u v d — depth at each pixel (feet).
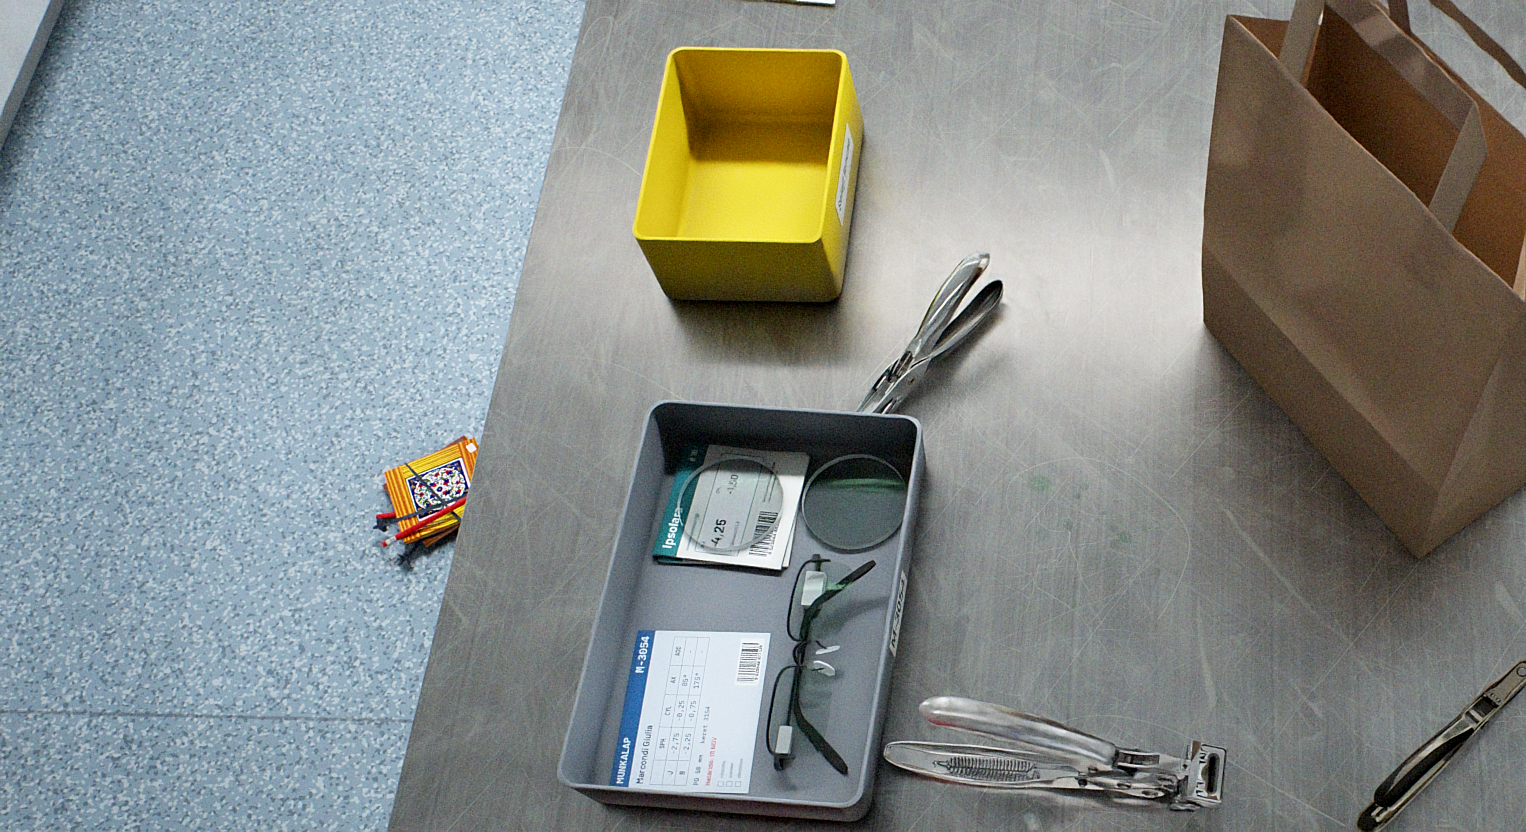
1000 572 3.097
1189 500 3.164
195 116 7.346
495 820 2.885
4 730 6.055
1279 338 3.003
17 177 7.196
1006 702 2.981
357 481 6.517
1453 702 2.979
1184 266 3.408
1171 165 3.526
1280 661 3.015
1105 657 3.019
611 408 3.259
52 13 7.570
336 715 6.078
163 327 6.844
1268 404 3.259
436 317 6.863
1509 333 2.361
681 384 3.283
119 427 6.630
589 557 3.113
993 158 3.535
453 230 7.063
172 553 6.377
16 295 6.917
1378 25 2.288
